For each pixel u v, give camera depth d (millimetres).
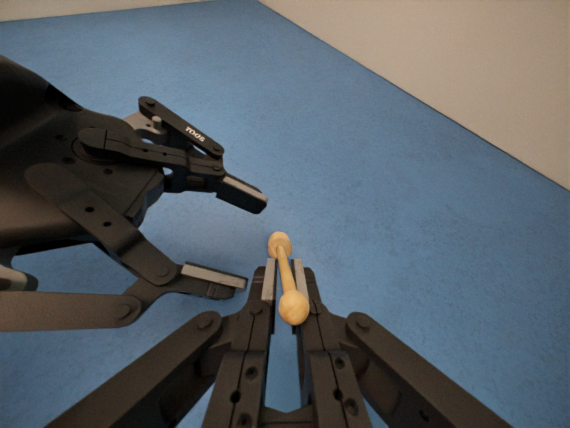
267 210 280
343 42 545
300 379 68
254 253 247
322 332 66
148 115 120
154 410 50
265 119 383
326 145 360
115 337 194
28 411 165
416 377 54
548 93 316
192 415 171
